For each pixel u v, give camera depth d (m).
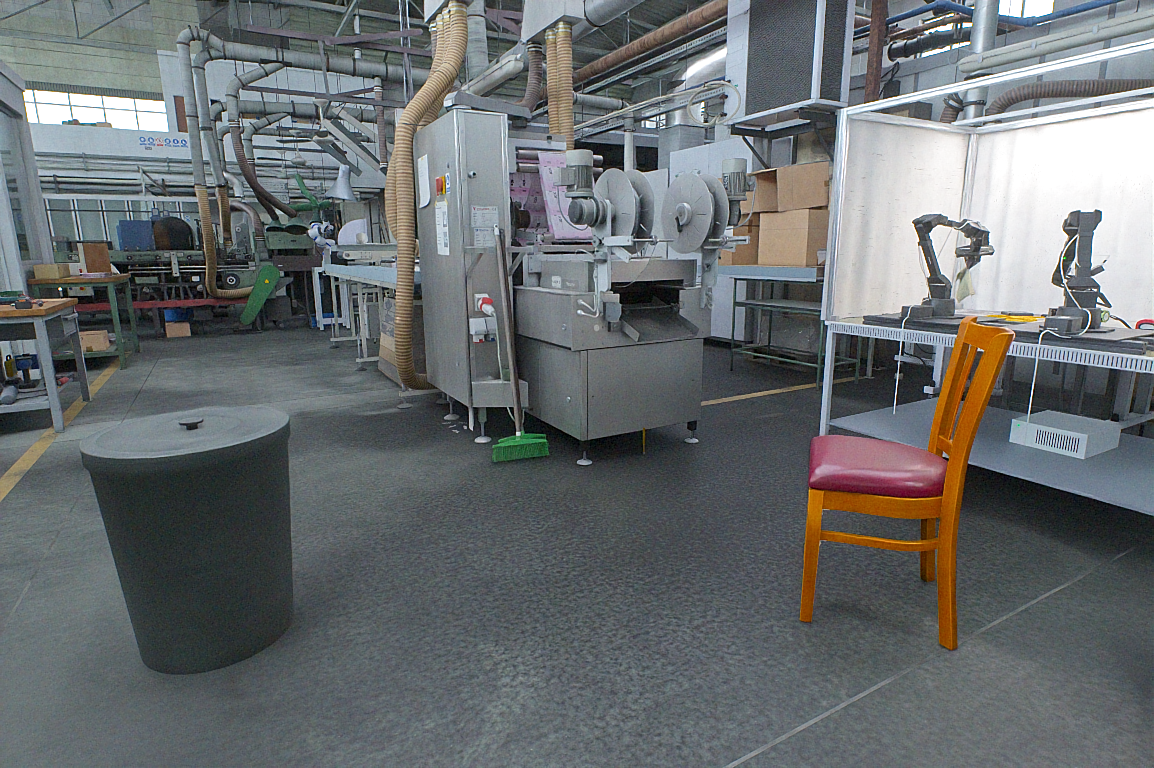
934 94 2.475
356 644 1.776
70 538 2.456
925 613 1.896
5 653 1.753
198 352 6.969
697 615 1.898
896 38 5.318
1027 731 1.433
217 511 1.584
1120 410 3.210
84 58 12.446
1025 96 4.149
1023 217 3.228
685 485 2.933
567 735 1.436
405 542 2.392
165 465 1.496
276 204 7.999
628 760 1.364
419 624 1.868
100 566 2.234
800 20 5.064
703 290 3.355
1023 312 3.107
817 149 6.052
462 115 3.236
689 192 3.118
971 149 3.366
